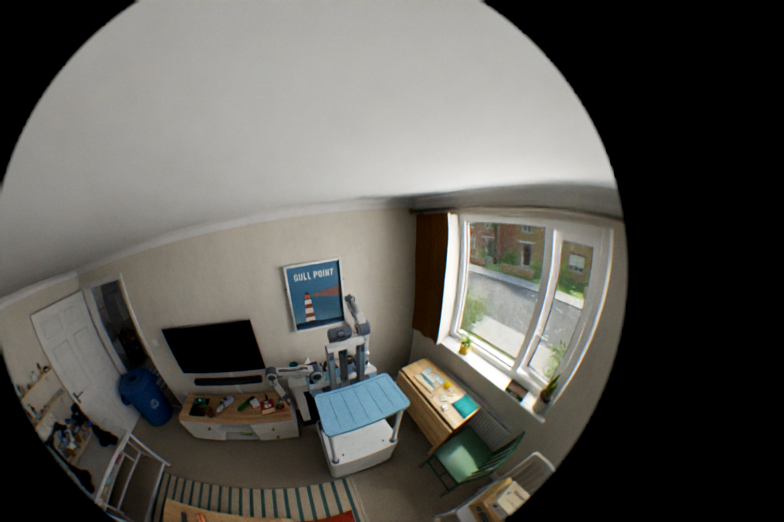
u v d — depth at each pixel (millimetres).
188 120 150
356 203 1435
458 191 940
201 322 1456
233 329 1440
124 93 50
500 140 177
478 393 840
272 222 1392
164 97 91
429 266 1377
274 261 1458
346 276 1583
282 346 1628
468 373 1008
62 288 738
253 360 1531
